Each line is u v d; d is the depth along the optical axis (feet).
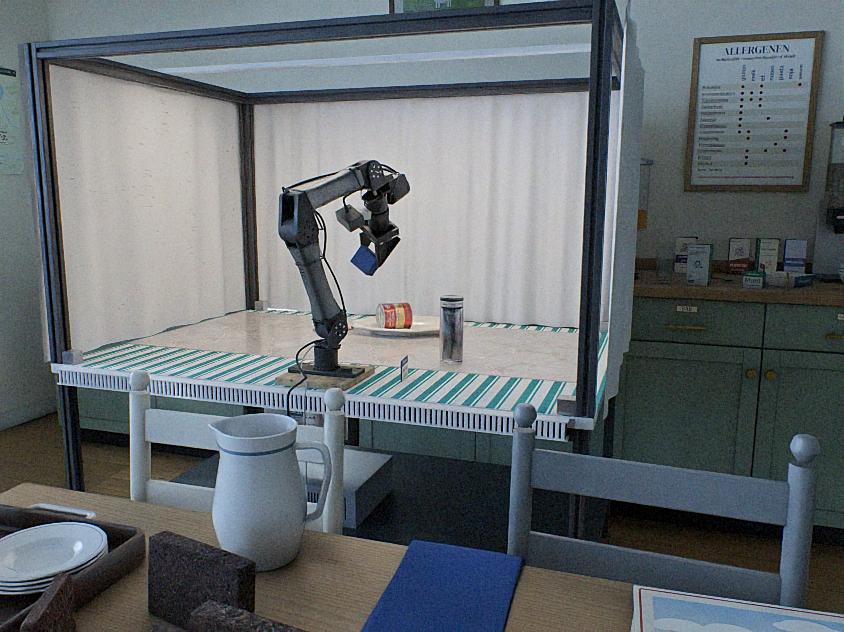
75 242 6.792
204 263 8.736
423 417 5.293
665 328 8.249
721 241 9.682
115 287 7.374
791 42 9.019
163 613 2.598
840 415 7.818
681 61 9.484
